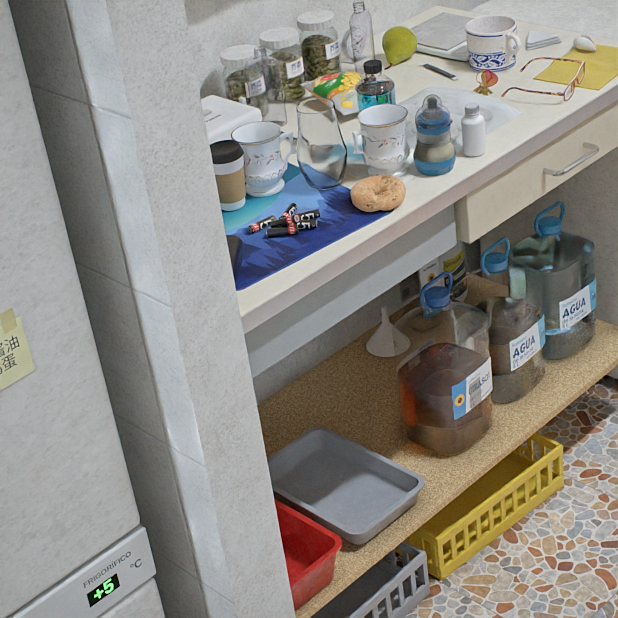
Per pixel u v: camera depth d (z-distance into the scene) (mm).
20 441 1552
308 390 2851
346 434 2702
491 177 2213
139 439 1829
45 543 1629
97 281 1701
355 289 2084
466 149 2221
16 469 1561
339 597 2605
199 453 1717
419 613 2549
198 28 2441
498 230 3108
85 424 1616
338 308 2069
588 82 2420
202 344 1649
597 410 3014
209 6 2444
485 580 2601
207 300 1631
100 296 1714
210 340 1656
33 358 1528
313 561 2382
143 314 1652
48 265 1503
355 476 2578
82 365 1584
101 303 1722
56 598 1670
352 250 2015
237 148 2113
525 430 2638
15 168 1432
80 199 1632
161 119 1493
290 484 2583
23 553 1608
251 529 1827
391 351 2918
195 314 1624
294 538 2403
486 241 3148
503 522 2696
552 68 2496
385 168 2181
